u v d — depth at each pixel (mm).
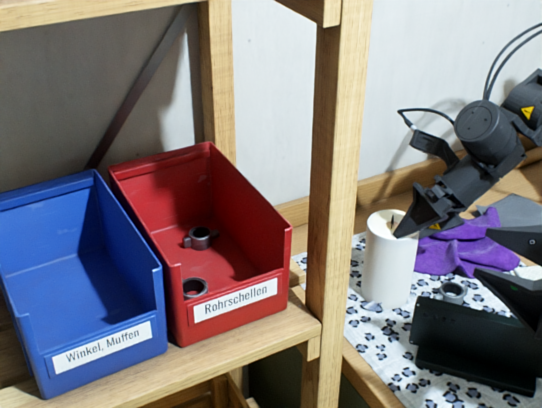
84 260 876
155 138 962
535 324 631
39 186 813
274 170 1101
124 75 891
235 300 742
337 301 770
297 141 1093
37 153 887
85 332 763
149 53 892
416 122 1206
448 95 1211
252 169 1077
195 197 934
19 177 891
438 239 1127
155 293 684
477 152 855
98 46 854
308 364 851
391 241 915
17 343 754
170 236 920
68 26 823
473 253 1078
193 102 962
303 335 772
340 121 634
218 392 1101
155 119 946
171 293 701
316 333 782
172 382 705
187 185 917
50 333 762
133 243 749
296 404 1126
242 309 758
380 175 1218
